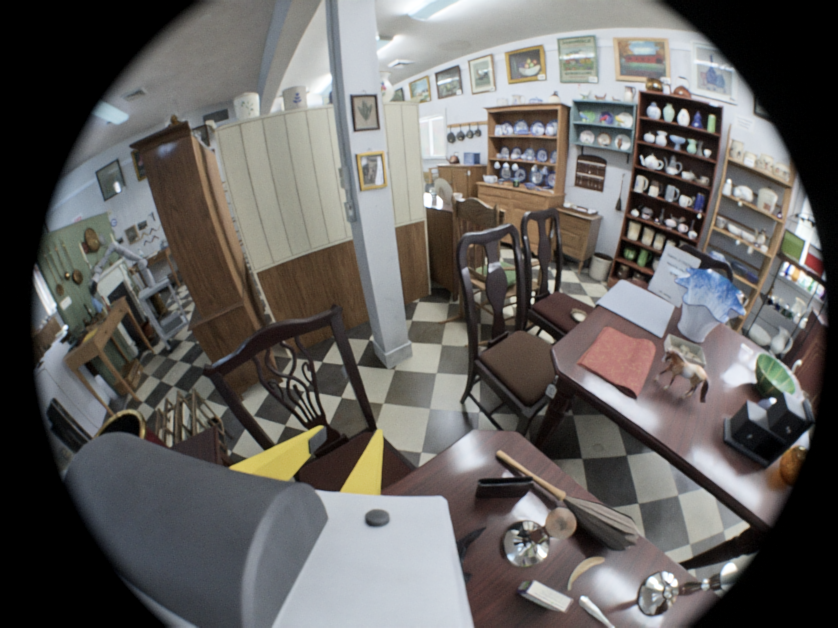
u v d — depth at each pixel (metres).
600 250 2.911
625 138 1.977
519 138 3.067
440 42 2.393
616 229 2.610
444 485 0.534
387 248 1.451
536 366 1.182
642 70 1.367
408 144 1.800
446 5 1.389
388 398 1.680
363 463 0.116
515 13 1.493
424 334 2.196
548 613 0.279
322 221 1.731
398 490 0.528
